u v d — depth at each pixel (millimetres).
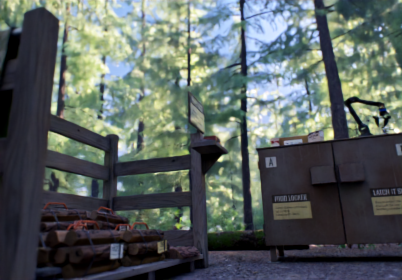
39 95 1117
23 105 1091
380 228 2464
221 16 13724
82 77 17362
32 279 1000
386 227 2453
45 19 1189
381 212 2488
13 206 996
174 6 15771
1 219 998
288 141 3078
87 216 2084
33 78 1108
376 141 2625
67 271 1277
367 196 2546
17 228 974
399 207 2458
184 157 2761
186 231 2594
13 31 1238
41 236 1451
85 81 17854
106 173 2892
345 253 3433
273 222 2722
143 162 2877
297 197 2711
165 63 16537
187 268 2240
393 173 2529
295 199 2712
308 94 25309
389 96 12080
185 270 2241
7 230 980
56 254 1301
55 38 1226
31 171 1046
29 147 1050
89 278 1258
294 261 2806
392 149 2573
